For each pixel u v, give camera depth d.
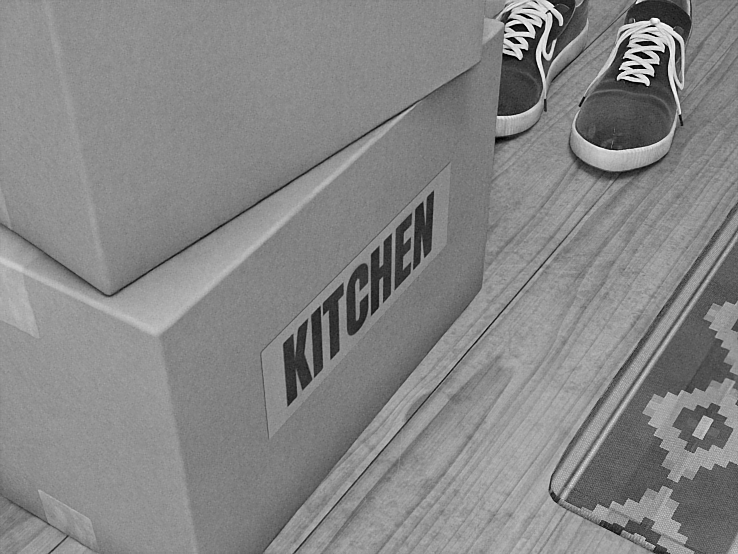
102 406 0.572
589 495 0.725
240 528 0.650
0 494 0.729
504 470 0.744
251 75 0.526
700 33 1.216
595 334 0.846
